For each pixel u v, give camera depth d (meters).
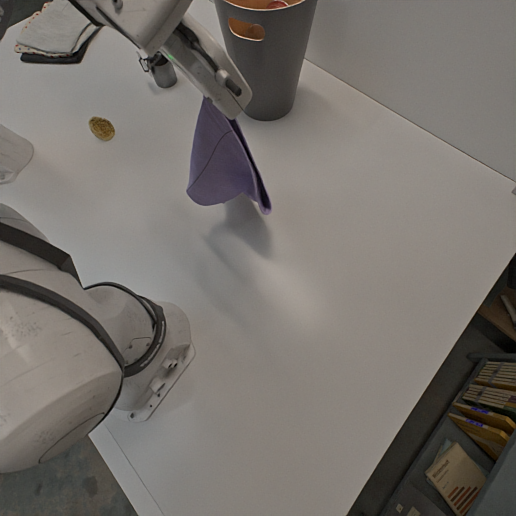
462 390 1.192
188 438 0.483
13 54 0.883
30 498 1.183
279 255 0.609
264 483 0.457
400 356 0.526
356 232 0.626
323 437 0.479
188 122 0.763
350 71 0.774
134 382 0.436
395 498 1.054
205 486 0.457
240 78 0.244
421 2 0.564
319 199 0.661
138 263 0.609
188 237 0.630
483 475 1.051
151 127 0.759
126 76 0.839
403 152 0.709
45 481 1.203
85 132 0.757
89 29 0.888
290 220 0.641
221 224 0.641
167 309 0.510
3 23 0.158
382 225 0.632
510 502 0.789
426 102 0.686
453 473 1.054
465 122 0.655
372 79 0.744
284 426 0.487
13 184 0.695
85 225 0.647
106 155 0.725
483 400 1.064
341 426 0.485
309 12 0.528
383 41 0.661
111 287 0.363
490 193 0.658
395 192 0.664
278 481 0.458
